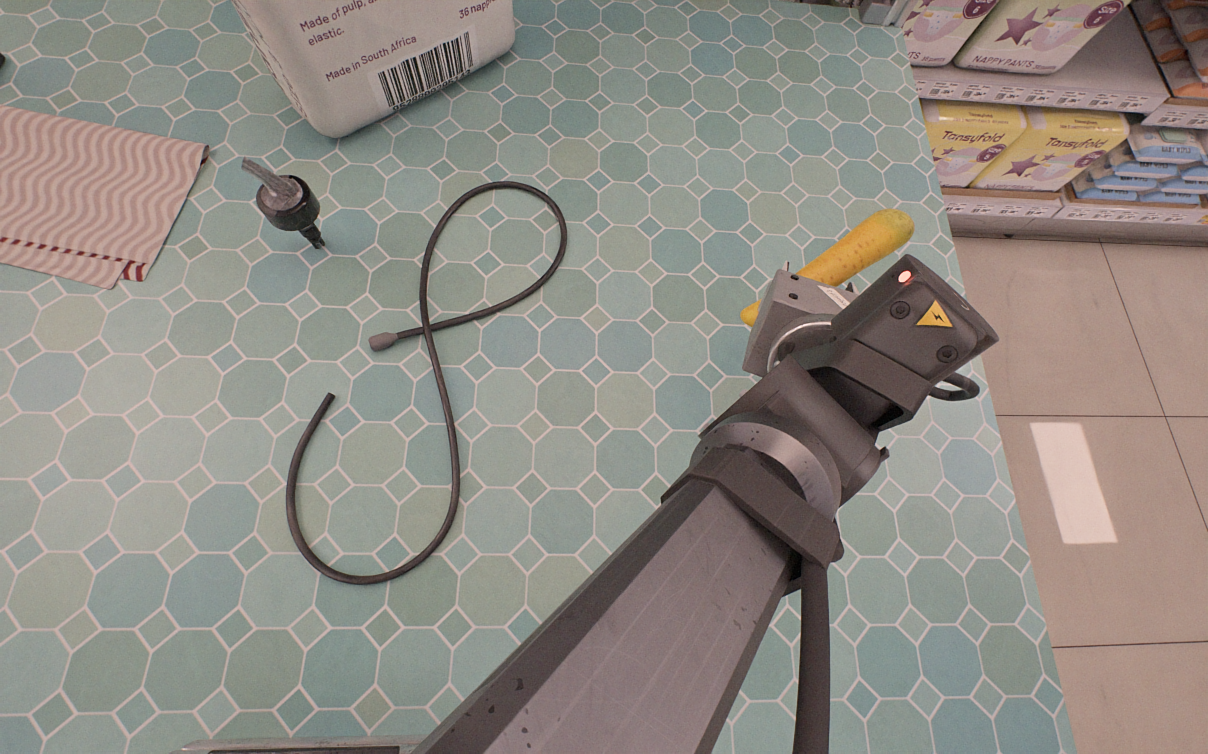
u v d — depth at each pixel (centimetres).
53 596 42.4
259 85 60.4
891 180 64.8
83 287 50.8
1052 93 126.1
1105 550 141.8
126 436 46.8
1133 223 167.6
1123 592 138.5
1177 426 156.4
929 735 45.1
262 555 44.7
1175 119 134.2
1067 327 164.1
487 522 47.3
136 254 52.0
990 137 132.3
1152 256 176.7
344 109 54.9
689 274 57.7
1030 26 112.2
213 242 53.6
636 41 68.3
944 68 123.5
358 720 41.6
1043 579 137.6
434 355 50.9
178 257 52.7
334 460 47.8
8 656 40.8
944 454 53.7
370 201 56.9
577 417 51.3
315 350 51.0
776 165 63.8
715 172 62.6
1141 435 154.2
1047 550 140.3
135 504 45.1
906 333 22.6
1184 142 138.1
